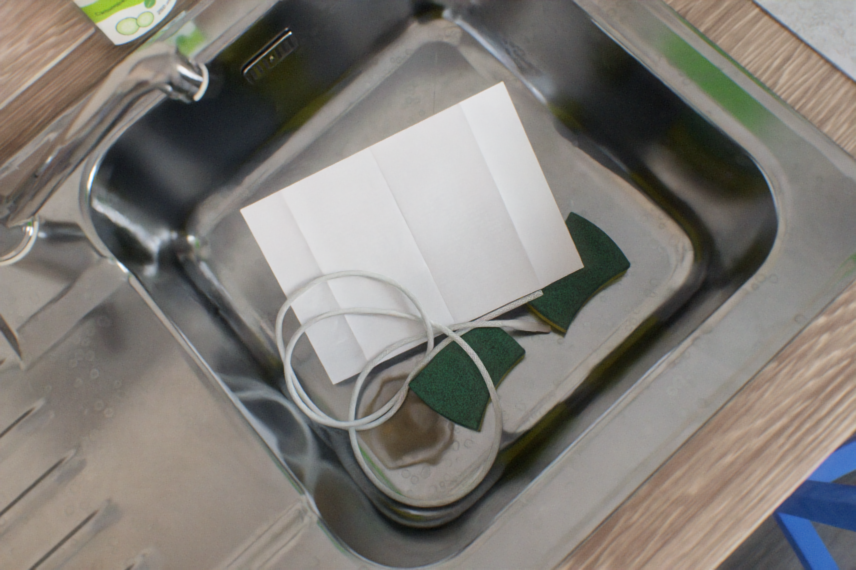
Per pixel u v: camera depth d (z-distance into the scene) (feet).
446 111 1.840
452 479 1.952
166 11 1.812
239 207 2.218
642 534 1.425
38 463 1.626
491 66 2.224
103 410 1.640
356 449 1.965
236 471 1.574
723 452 1.444
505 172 1.879
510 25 2.048
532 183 1.891
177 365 1.648
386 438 1.996
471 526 1.602
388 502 1.927
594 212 2.089
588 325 2.013
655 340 1.795
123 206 1.892
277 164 2.234
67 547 1.556
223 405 1.615
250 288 2.151
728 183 1.730
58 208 1.740
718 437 1.452
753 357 1.472
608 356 1.966
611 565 1.418
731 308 1.506
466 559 1.447
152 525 1.565
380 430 2.004
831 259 1.505
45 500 1.601
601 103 1.944
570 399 1.940
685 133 1.733
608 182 2.099
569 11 1.771
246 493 1.560
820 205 1.535
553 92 2.112
